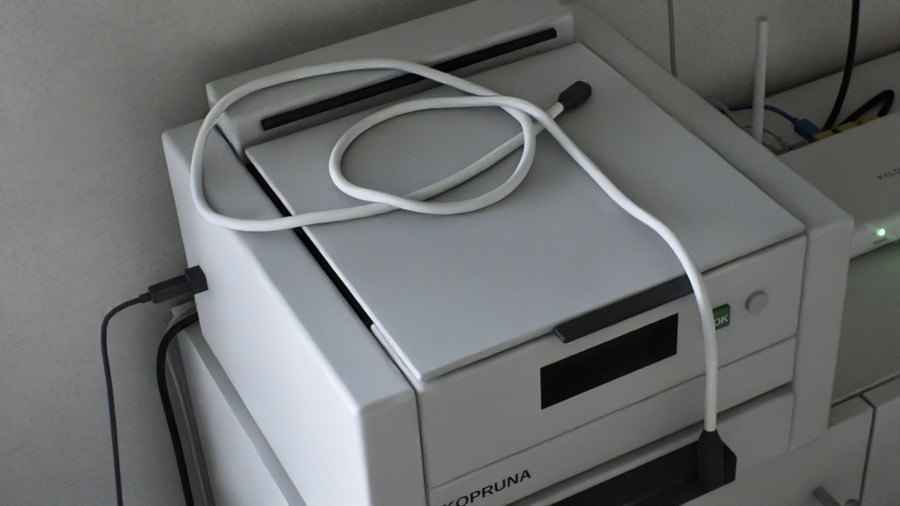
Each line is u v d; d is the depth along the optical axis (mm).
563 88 1110
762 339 1004
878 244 1263
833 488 1162
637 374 962
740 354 1002
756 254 958
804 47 1475
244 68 1192
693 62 1416
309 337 920
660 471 999
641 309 912
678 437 1017
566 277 938
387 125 1085
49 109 1132
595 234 970
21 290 1205
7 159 1137
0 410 1258
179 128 1114
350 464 915
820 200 998
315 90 1092
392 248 971
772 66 1469
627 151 1042
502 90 1113
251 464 1166
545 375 921
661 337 953
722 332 980
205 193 1048
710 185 1005
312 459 1008
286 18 1186
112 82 1145
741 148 1051
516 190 1013
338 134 1080
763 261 961
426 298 929
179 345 1292
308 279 964
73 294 1231
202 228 1086
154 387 1323
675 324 953
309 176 1040
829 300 1016
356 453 892
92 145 1165
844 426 1123
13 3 1074
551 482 980
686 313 953
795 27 1455
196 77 1176
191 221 1114
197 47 1163
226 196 1041
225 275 1067
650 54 1386
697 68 1423
